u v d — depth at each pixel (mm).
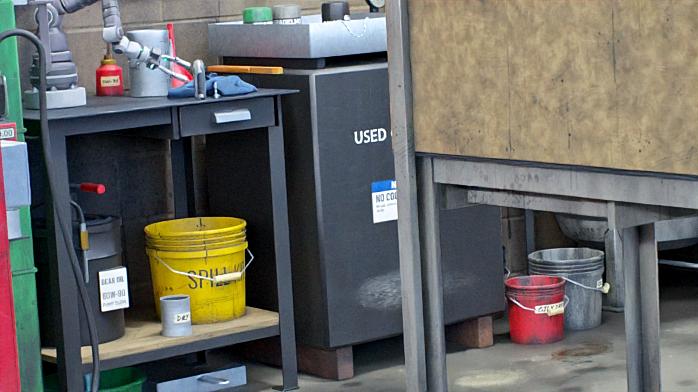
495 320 6385
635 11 2999
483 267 5920
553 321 5975
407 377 3560
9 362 3468
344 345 5612
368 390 5488
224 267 5468
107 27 5175
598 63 3079
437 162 3480
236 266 5505
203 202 6075
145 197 5941
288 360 5534
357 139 5577
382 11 6461
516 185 3315
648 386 3935
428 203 3507
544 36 3173
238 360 5986
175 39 5964
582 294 6133
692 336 5966
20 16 5628
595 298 6167
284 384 5532
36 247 5223
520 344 5990
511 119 3265
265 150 5691
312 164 5507
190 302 5459
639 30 2997
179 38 5973
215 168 5925
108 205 5862
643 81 3004
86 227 5199
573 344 5947
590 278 6138
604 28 3058
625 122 3048
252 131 5734
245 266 5860
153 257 5481
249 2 6124
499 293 5970
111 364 5175
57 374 5505
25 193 3495
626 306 3895
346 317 5603
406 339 3548
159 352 5267
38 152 5700
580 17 3099
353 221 5591
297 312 5666
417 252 3508
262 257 5778
